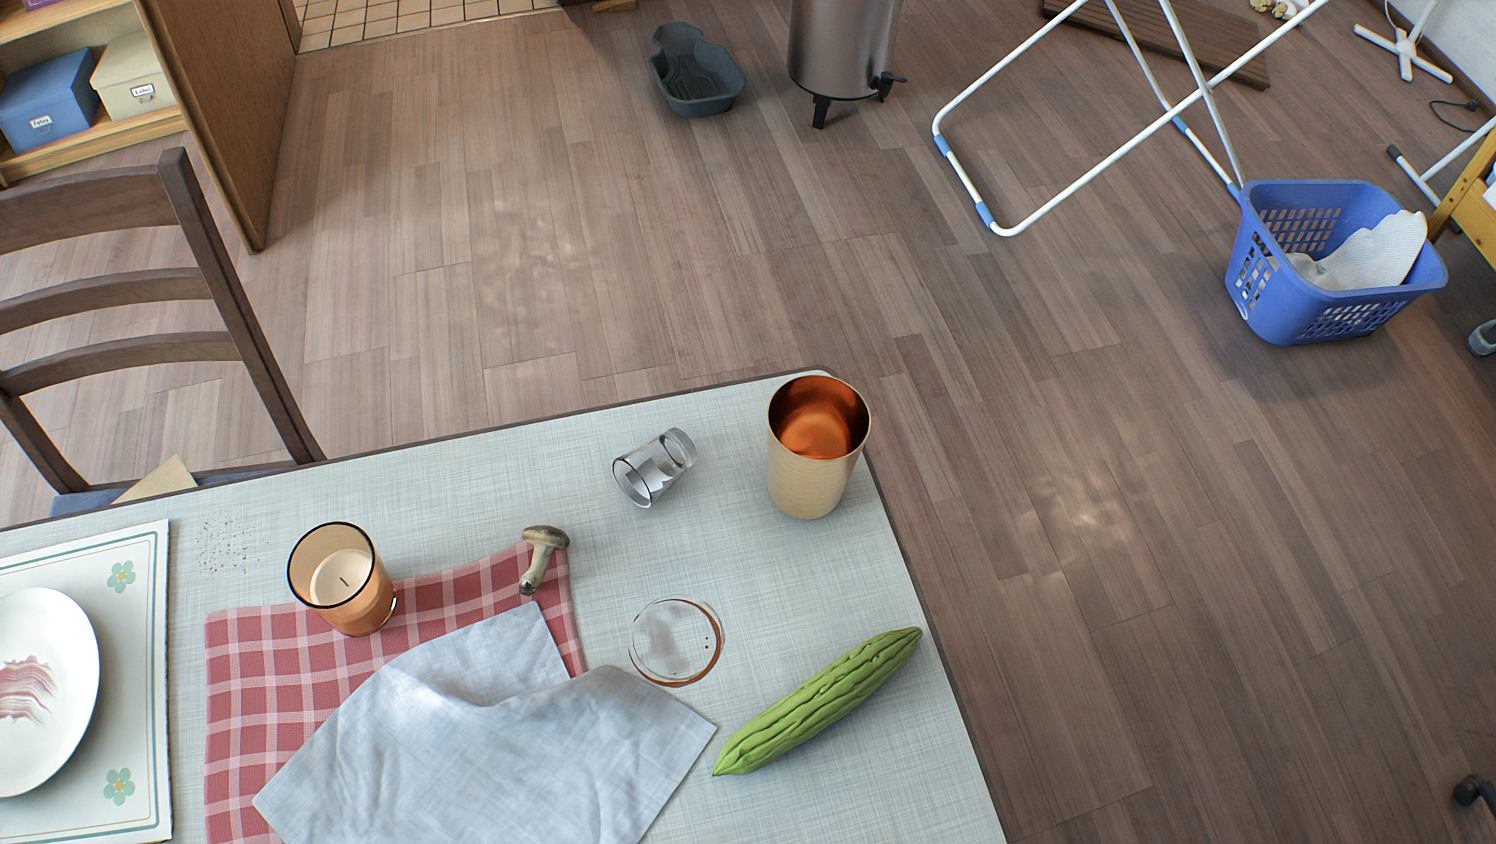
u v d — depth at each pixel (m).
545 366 1.734
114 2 1.749
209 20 1.602
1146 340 1.863
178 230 1.916
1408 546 1.596
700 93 2.257
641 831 0.591
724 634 0.680
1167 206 2.130
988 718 1.385
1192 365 1.832
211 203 1.971
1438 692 1.411
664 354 1.765
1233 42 2.610
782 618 0.690
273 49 2.084
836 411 0.706
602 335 1.784
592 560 0.709
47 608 0.624
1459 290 2.072
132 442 1.577
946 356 1.801
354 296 1.814
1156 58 2.554
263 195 1.911
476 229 1.939
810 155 2.134
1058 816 1.294
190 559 0.681
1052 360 1.813
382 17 2.456
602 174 2.059
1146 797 1.311
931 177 2.116
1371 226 1.939
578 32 2.411
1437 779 1.312
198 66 1.532
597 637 0.673
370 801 0.585
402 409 1.659
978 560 1.546
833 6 1.902
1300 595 1.526
